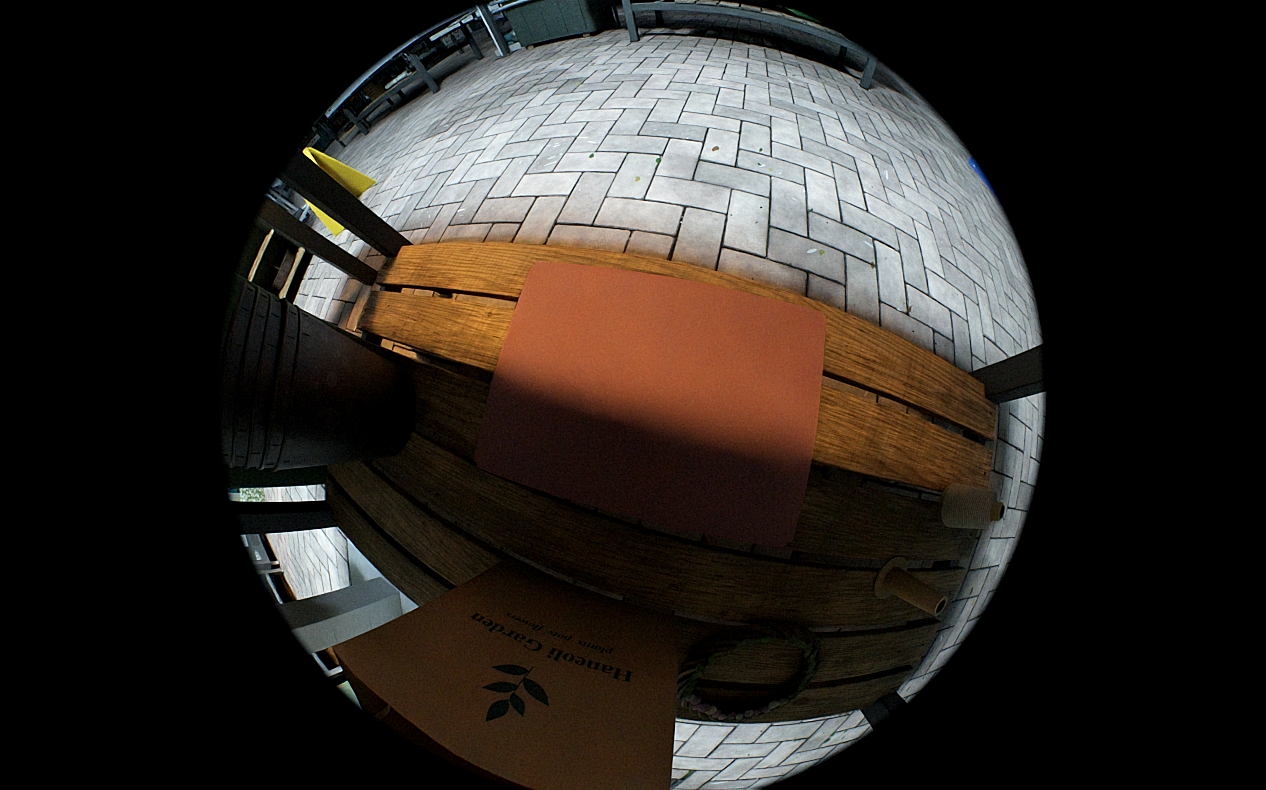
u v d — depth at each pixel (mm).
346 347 268
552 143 770
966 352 469
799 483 308
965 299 486
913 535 265
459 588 242
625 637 243
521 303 396
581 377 365
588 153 731
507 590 278
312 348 200
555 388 367
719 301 357
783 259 590
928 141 588
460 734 69
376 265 813
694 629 297
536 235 690
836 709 212
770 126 676
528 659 173
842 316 336
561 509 347
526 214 717
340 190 272
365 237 393
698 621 312
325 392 218
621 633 249
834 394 323
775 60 793
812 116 669
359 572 603
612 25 1153
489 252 432
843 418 316
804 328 336
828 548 291
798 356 332
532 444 360
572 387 364
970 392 276
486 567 347
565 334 377
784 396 327
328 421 226
